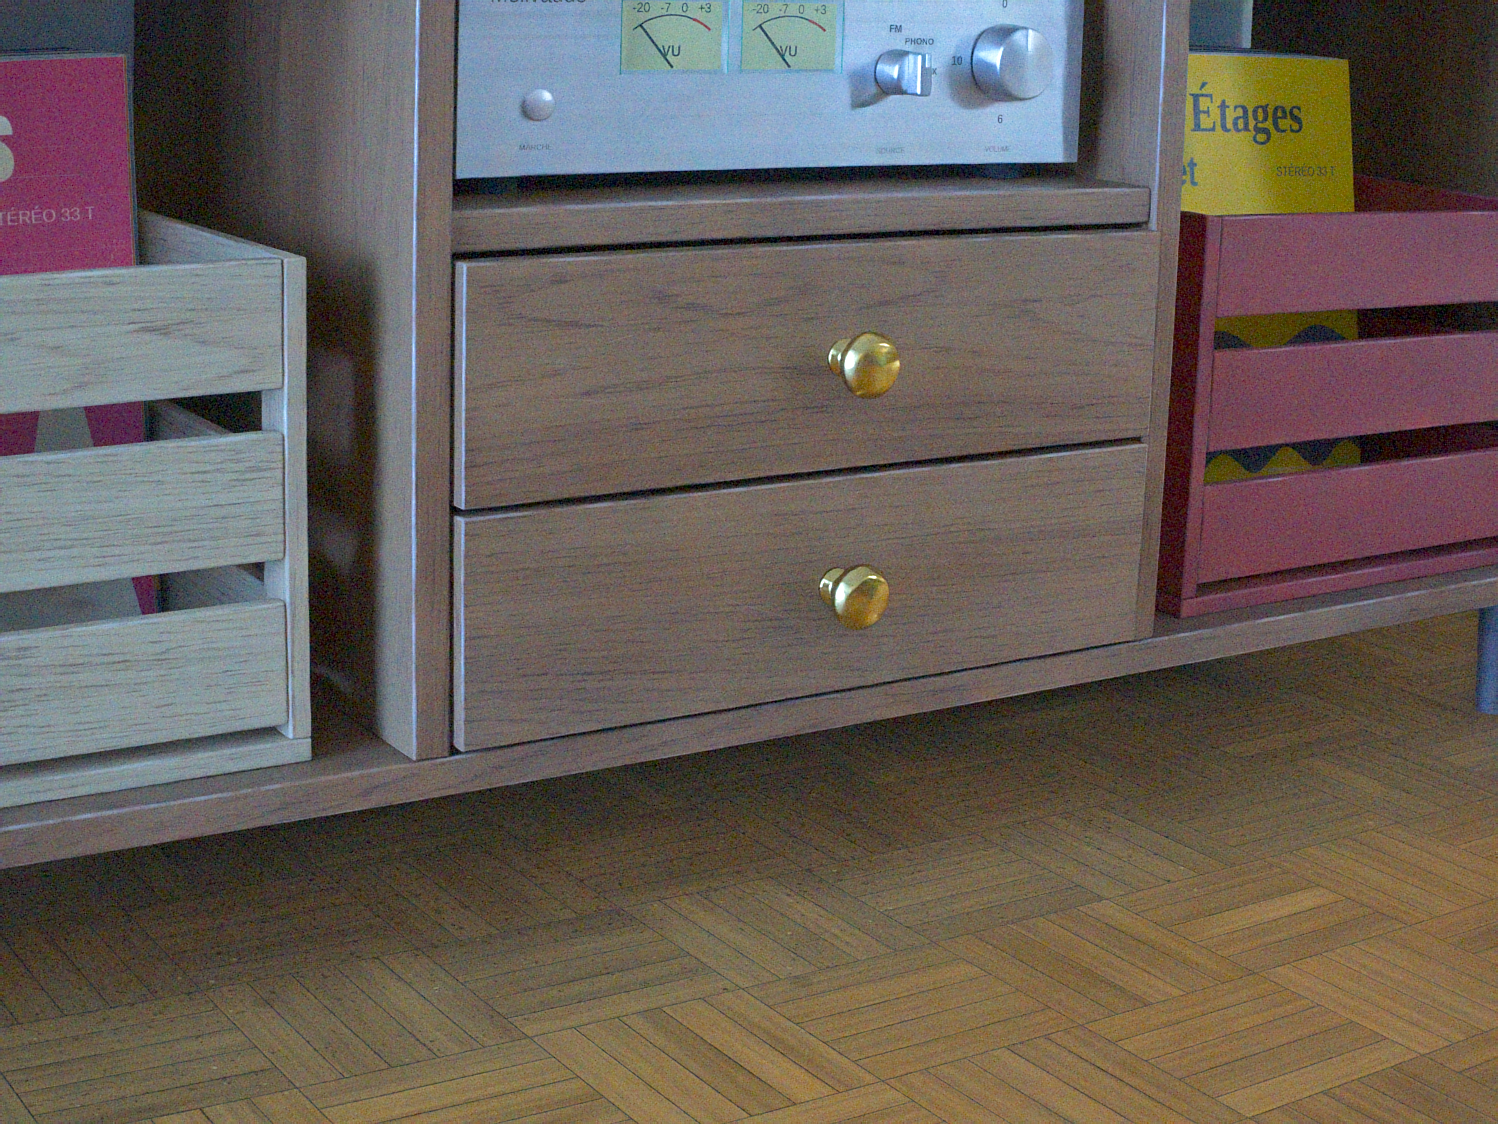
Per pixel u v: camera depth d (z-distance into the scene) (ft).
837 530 4.163
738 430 4.009
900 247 4.102
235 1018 3.820
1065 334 4.341
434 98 3.611
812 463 4.104
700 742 4.140
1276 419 4.824
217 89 4.271
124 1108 3.496
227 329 3.597
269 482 3.690
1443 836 4.770
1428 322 5.807
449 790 3.895
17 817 3.537
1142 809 4.899
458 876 4.450
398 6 3.615
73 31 4.616
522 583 3.853
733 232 3.965
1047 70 4.309
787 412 4.053
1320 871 4.578
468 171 3.825
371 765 3.829
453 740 3.884
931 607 4.313
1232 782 5.069
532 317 3.756
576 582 3.906
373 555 3.893
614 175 4.274
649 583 3.982
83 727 3.610
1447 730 5.440
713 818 4.789
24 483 3.476
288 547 3.733
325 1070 3.658
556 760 3.992
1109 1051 3.806
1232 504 4.808
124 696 3.636
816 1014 3.922
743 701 4.137
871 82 4.199
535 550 3.852
